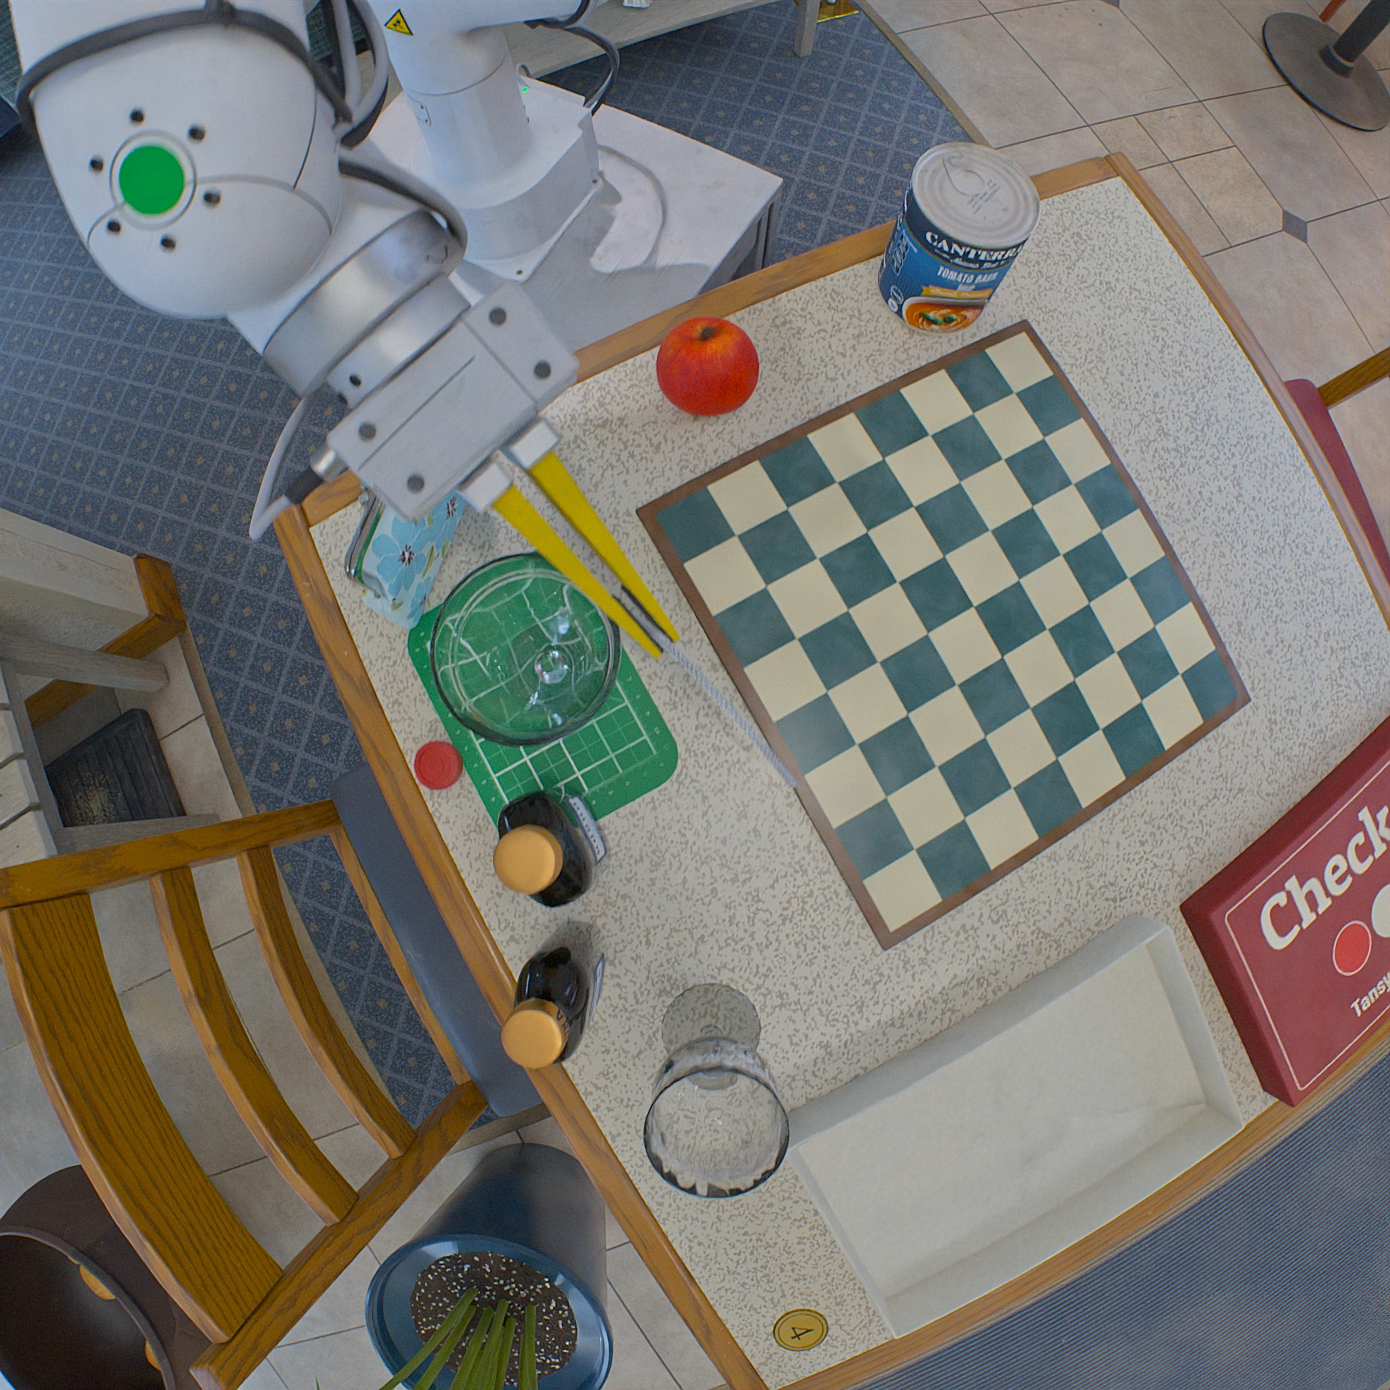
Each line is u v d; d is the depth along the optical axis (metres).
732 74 1.367
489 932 0.490
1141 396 0.519
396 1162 0.607
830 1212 0.451
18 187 1.373
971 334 0.523
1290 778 0.493
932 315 0.498
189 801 1.239
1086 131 1.358
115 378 1.314
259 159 0.146
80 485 1.294
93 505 1.290
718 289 0.526
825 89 1.363
